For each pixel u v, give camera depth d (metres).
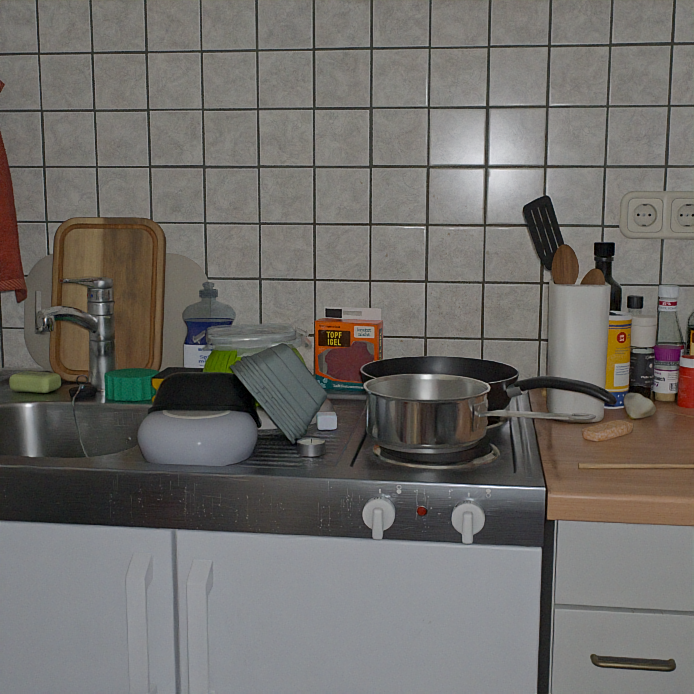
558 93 1.747
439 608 1.273
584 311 1.530
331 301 1.857
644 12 1.707
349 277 1.846
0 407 1.694
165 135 1.850
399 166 1.803
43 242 1.913
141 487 1.296
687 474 1.296
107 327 1.783
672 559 1.234
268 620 1.306
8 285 1.751
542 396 1.750
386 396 1.312
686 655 1.250
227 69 1.816
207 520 1.291
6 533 1.337
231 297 1.881
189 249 1.878
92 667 1.351
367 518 1.245
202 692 1.298
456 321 1.832
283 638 1.307
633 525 1.234
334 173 1.819
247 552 1.295
